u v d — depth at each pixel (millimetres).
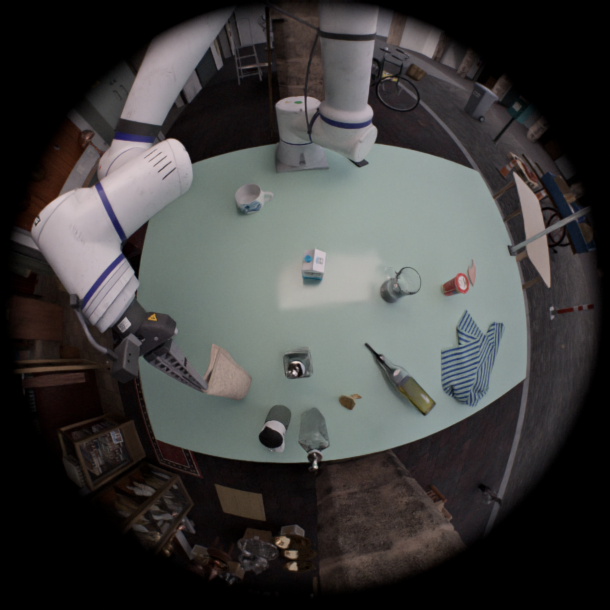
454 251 678
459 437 1165
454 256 674
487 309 632
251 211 687
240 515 1042
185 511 867
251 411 595
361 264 672
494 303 635
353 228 696
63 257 93
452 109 2144
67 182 594
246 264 680
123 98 688
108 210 128
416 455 1172
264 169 755
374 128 457
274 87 2086
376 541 248
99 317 143
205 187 750
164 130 1994
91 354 1356
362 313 645
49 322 1150
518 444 1004
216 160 782
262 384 612
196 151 1763
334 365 619
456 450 1135
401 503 410
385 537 255
